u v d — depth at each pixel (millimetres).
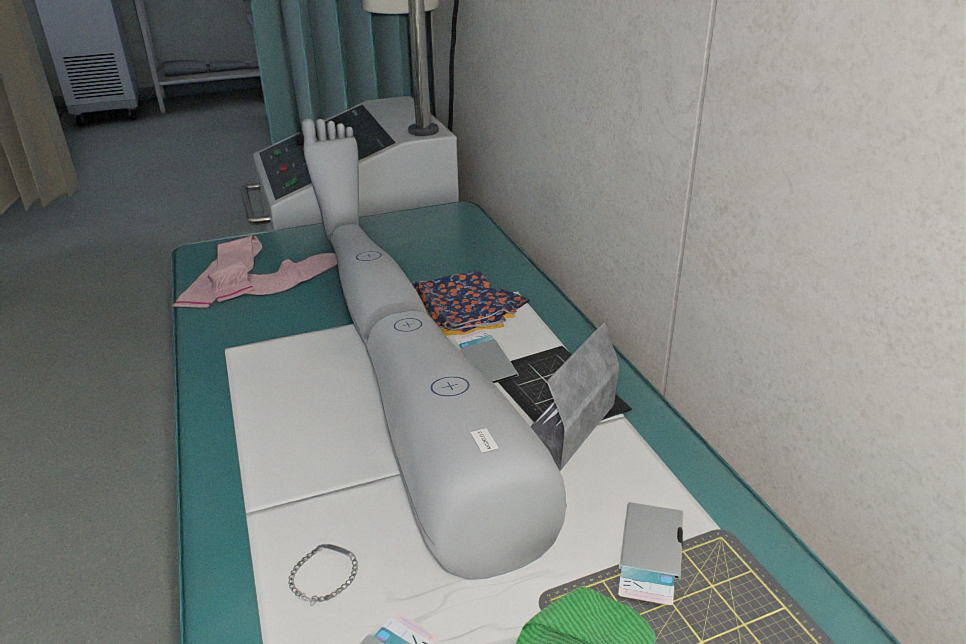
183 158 4165
